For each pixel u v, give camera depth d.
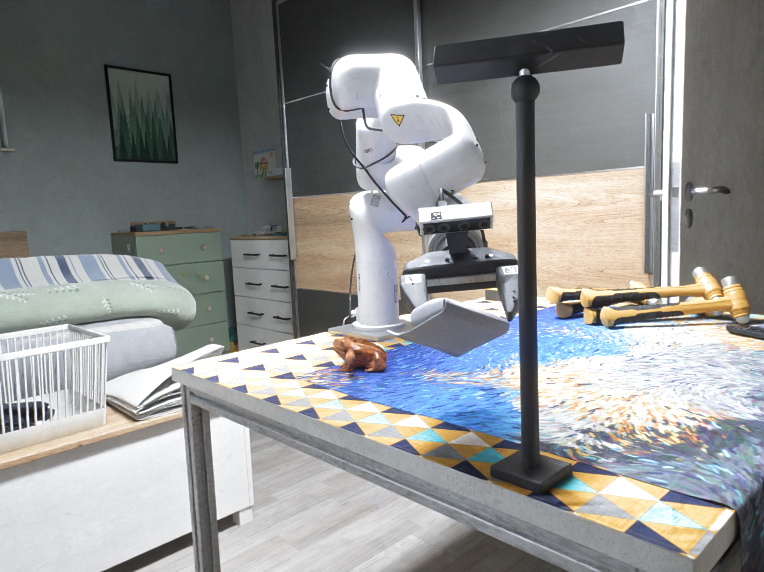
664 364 0.982
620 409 0.778
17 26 3.599
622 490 0.563
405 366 1.040
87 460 1.627
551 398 0.833
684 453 0.637
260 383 0.979
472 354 1.104
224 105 4.560
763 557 0.567
